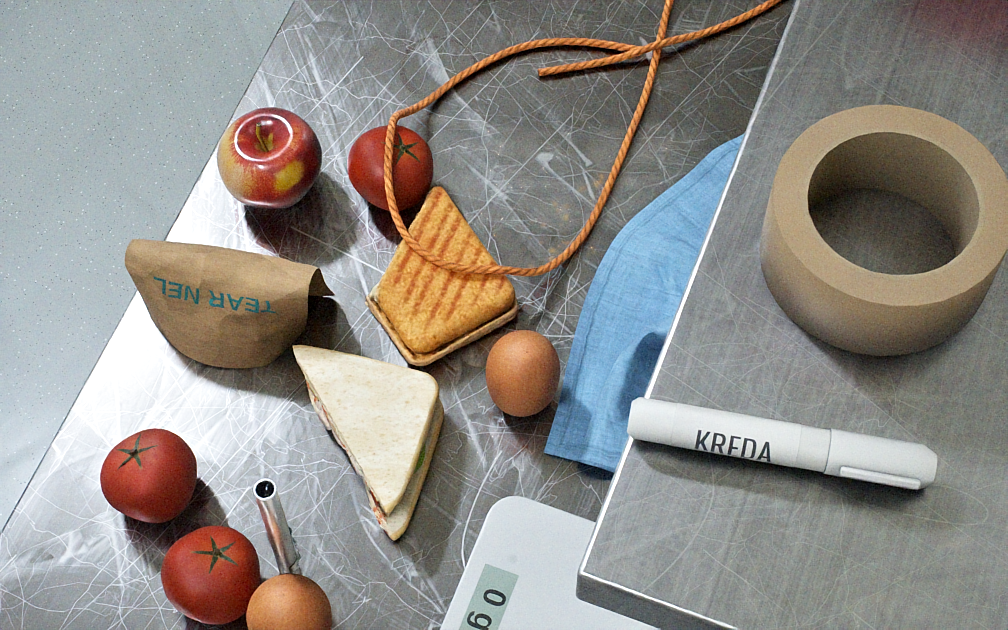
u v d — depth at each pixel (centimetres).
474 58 142.6
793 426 79.2
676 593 77.4
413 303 128.5
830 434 78.9
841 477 79.9
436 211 132.1
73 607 121.3
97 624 120.7
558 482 125.3
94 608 121.3
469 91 141.1
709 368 82.5
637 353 125.8
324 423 126.1
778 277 82.5
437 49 143.0
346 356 126.3
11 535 123.8
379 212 135.9
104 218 238.9
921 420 81.2
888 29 91.5
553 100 140.7
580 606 119.2
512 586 119.8
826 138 82.6
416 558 122.8
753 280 84.7
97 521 124.2
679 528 78.8
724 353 82.8
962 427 81.0
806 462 78.8
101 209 239.6
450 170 137.6
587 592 79.1
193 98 248.0
